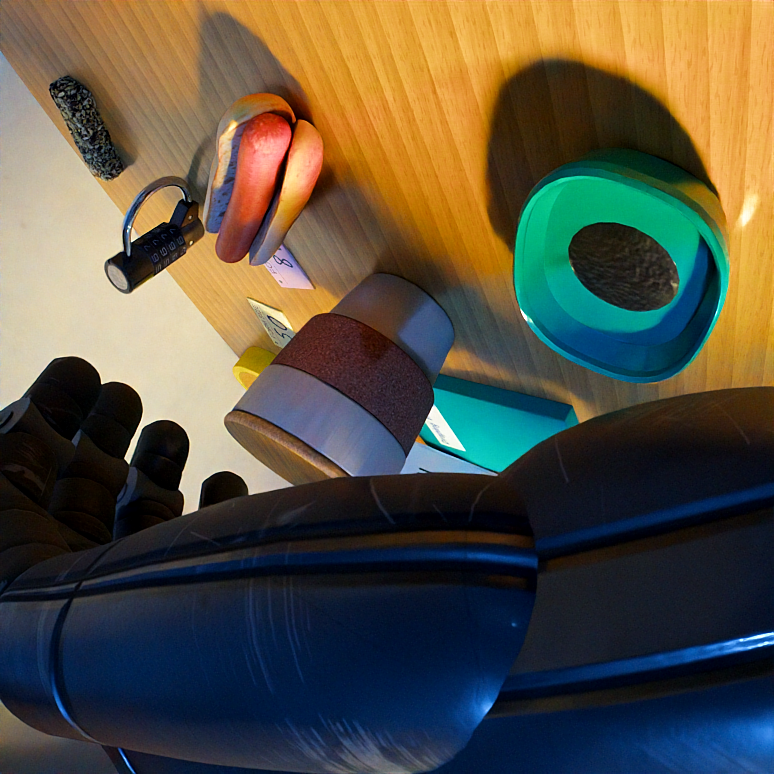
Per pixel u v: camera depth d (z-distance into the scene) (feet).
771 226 0.603
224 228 0.803
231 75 0.672
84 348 1.203
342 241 0.928
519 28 0.505
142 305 1.340
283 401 0.763
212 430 1.703
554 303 0.786
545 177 0.555
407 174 0.738
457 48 0.545
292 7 0.551
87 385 0.286
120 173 0.976
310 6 0.544
